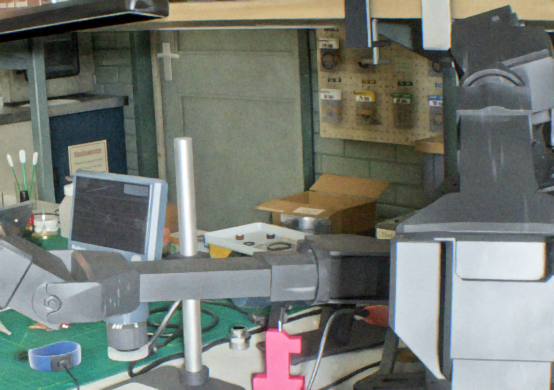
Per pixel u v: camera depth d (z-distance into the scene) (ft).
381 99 11.494
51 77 15.017
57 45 15.796
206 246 6.039
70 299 2.338
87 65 15.352
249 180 14.025
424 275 1.432
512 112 1.911
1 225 2.501
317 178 12.629
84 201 3.637
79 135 14.842
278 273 2.482
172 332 4.602
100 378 4.134
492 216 1.609
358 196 11.562
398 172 11.622
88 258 2.524
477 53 2.108
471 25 2.245
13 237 2.524
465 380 1.345
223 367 4.158
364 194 11.531
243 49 13.604
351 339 4.241
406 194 11.591
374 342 4.199
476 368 1.340
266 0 4.746
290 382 3.707
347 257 2.527
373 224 11.387
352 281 2.543
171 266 2.520
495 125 1.891
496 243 1.402
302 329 4.522
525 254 1.387
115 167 15.297
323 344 3.391
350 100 11.858
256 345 4.288
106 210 3.552
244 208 14.210
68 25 4.490
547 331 1.305
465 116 1.942
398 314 1.444
